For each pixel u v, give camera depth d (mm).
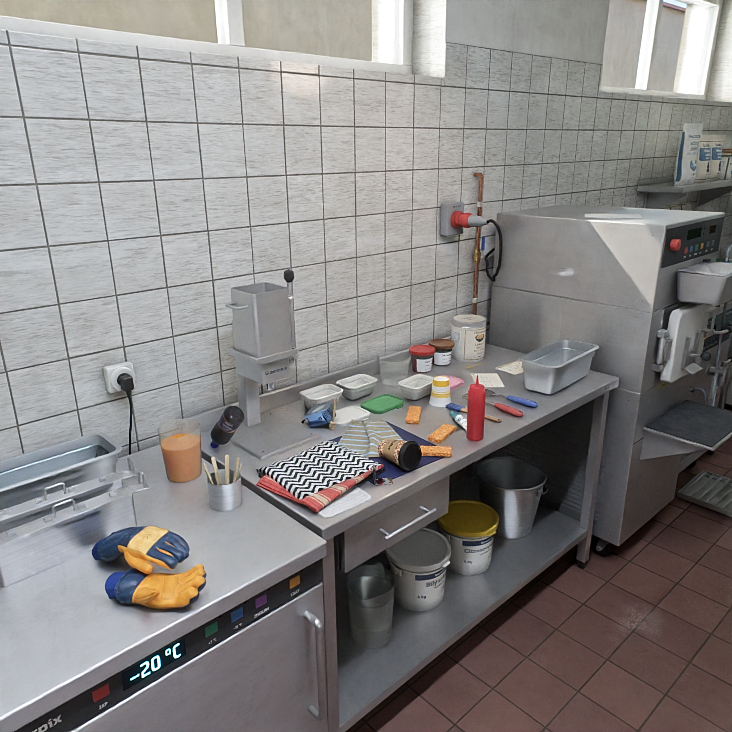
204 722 1330
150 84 1675
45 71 1506
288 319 1828
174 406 1948
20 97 1485
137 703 1201
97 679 1111
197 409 2007
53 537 1349
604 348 2501
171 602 1216
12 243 1542
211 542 1439
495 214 2837
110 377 1751
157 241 1787
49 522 1342
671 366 2453
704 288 2322
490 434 1963
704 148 3731
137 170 1703
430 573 2128
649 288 2317
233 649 1337
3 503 1465
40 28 1626
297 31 5187
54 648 1144
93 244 1670
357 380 2320
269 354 1811
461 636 2124
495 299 2832
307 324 2235
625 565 2746
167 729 1266
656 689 2131
